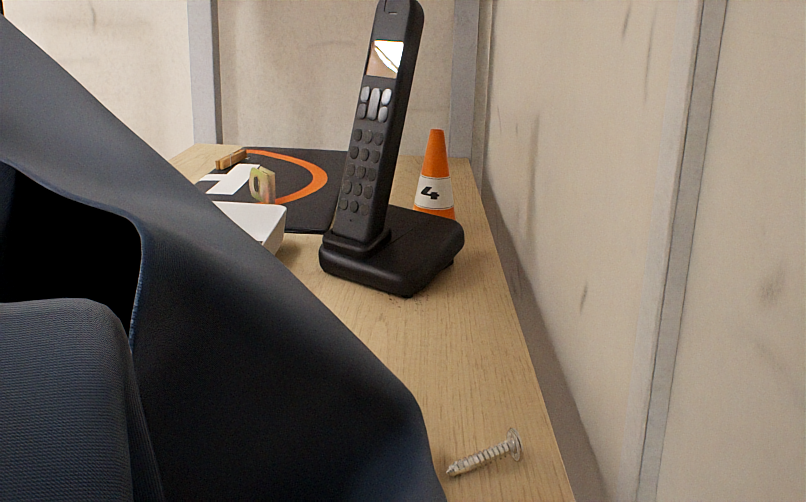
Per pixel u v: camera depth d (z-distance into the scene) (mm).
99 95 1107
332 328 220
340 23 1076
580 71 470
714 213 253
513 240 755
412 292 529
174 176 237
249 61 1092
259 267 207
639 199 338
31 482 92
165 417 176
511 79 816
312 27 1078
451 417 382
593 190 426
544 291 570
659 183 280
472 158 1129
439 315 507
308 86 1101
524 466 344
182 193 232
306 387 215
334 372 219
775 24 215
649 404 291
